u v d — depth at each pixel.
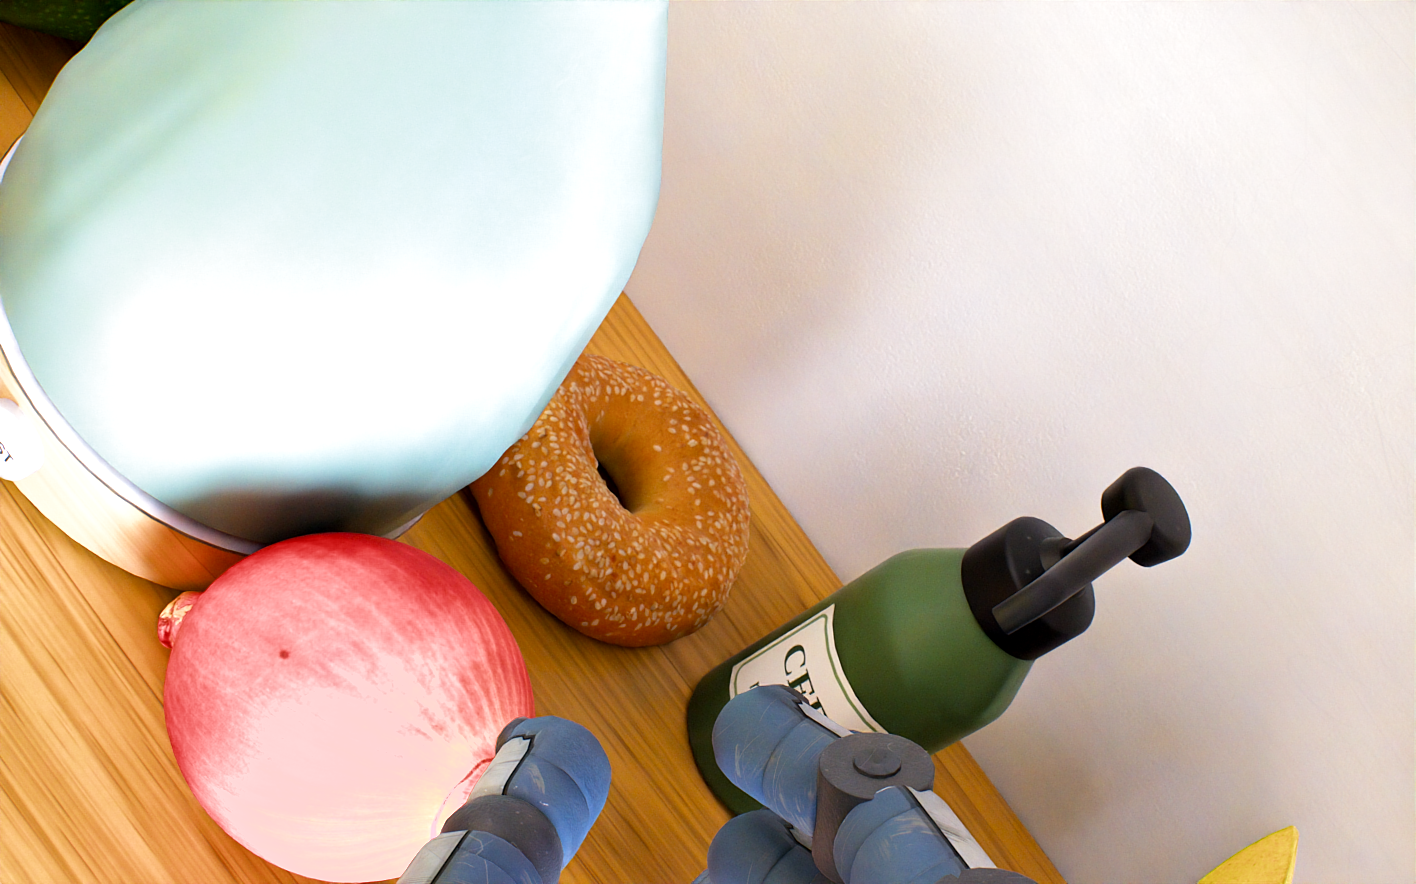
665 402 0.532
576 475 0.488
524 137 0.348
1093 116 0.501
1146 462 0.529
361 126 0.341
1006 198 0.521
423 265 0.350
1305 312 0.492
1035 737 0.577
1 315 0.386
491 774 0.281
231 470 0.376
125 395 0.369
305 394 0.364
